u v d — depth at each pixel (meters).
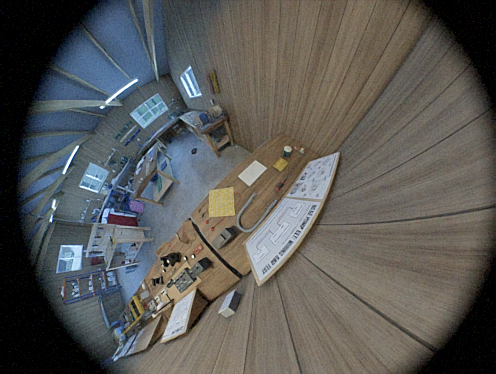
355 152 0.283
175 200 1.485
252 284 0.269
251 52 0.290
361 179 0.182
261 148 0.824
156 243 1.001
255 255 0.348
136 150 1.430
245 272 0.412
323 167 0.498
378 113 0.134
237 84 0.684
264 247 0.361
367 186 0.144
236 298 0.195
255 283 0.263
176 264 0.371
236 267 0.426
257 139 1.432
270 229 0.448
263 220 0.567
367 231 0.087
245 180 0.674
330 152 0.709
